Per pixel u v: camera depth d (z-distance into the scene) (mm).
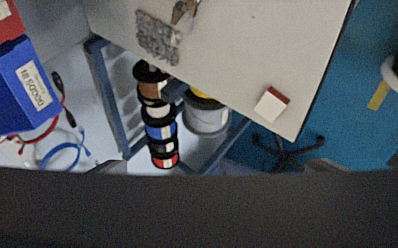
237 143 2204
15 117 450
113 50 844
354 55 1172
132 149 1099
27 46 362
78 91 805
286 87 392
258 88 431
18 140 620
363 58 1149
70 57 729
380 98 1190
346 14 277
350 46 1162
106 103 860
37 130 745
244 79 441
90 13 652
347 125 1405
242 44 402
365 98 1247
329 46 312
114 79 906
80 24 707
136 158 1250
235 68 440
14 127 435
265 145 1981
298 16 318
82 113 858
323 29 305
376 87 1177
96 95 873
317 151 1664
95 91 861
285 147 1847
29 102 403
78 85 795
